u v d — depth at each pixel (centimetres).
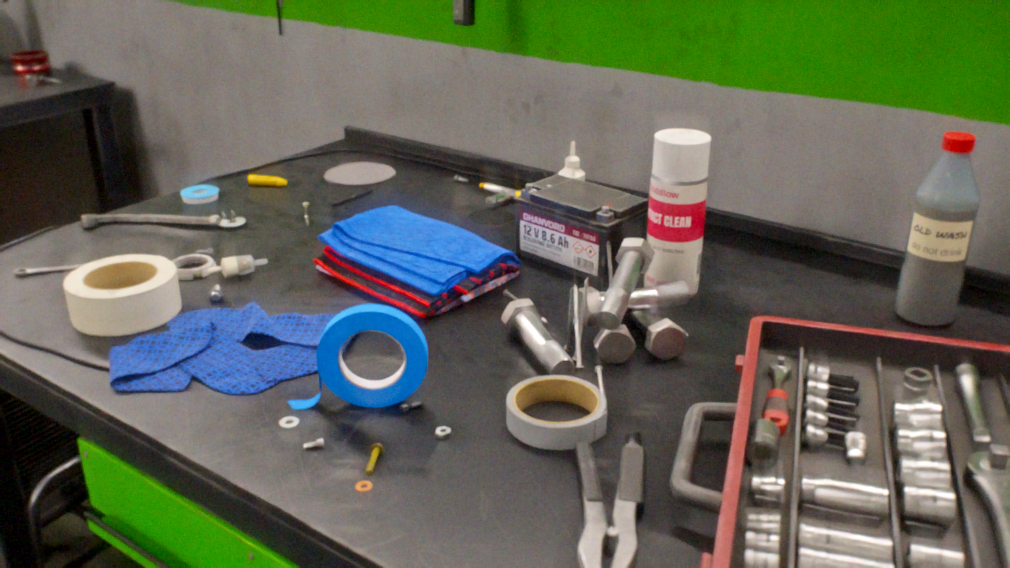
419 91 171.0
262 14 189.0
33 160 265.6
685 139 109.1
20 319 111.5
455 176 155.6
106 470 97.5
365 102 180.1
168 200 148.2
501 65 158.2
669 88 141.2
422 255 116.6
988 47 114.1
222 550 88.0
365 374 100.0
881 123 124.6
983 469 79.1
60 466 150.0
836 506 75.8
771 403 88.3
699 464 85.6
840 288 119.0
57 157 257.0
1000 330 108.8
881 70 122.3
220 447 88.0
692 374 100.0
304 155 168.1
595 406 91.9
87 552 185.0
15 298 116.6
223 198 149.0
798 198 134.9
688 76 138.7
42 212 272.8
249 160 207.3
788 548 73.0
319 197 149.4
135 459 93.0
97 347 105.4
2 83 219.3
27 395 103.7
